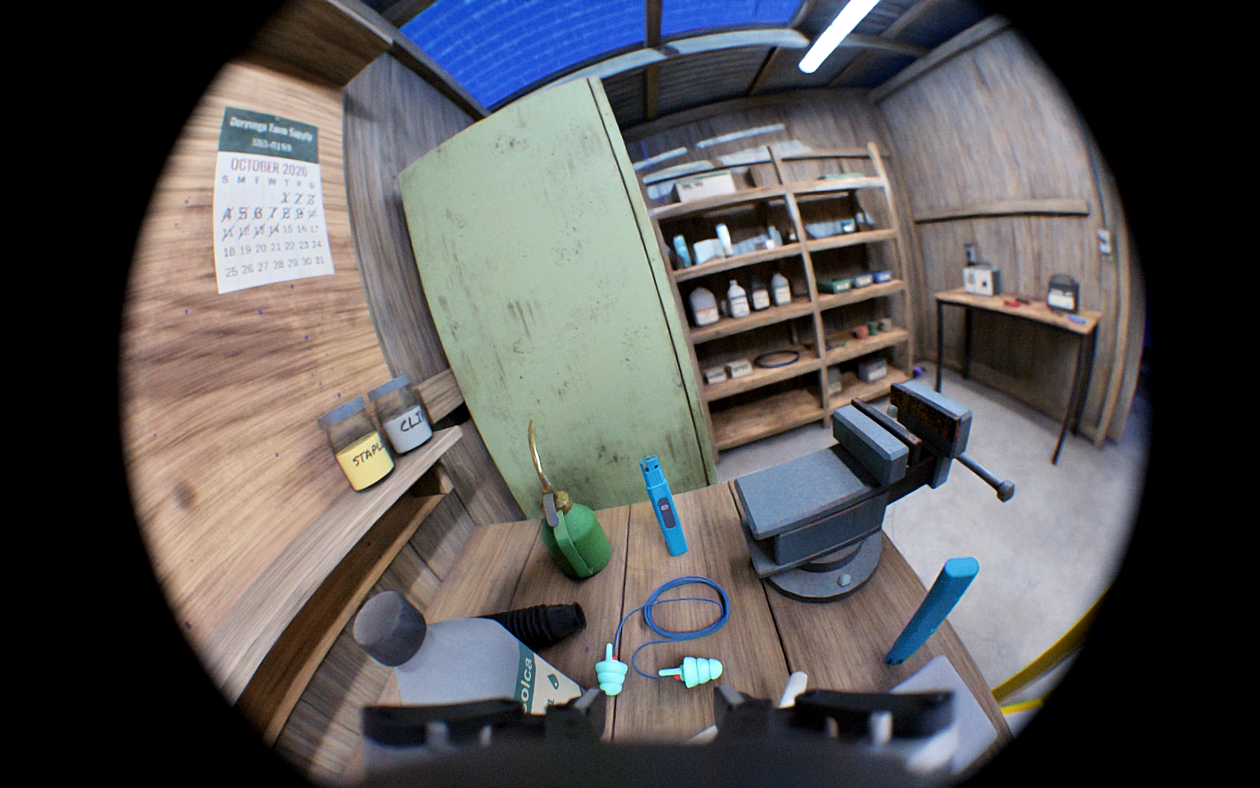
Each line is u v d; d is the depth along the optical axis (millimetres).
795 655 176
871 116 1462
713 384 1871
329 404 269
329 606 165
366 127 322
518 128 382
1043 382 769
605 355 504
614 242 447
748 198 1432
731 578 288
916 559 755
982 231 1031
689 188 1504
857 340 1765
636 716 161
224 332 116
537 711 116
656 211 1481
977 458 945
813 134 1611
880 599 183
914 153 1319
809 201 1802
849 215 1802
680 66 1120
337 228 292
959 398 1411
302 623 119
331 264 286
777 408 2039
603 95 364
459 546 448
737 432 1932
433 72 473
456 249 450
